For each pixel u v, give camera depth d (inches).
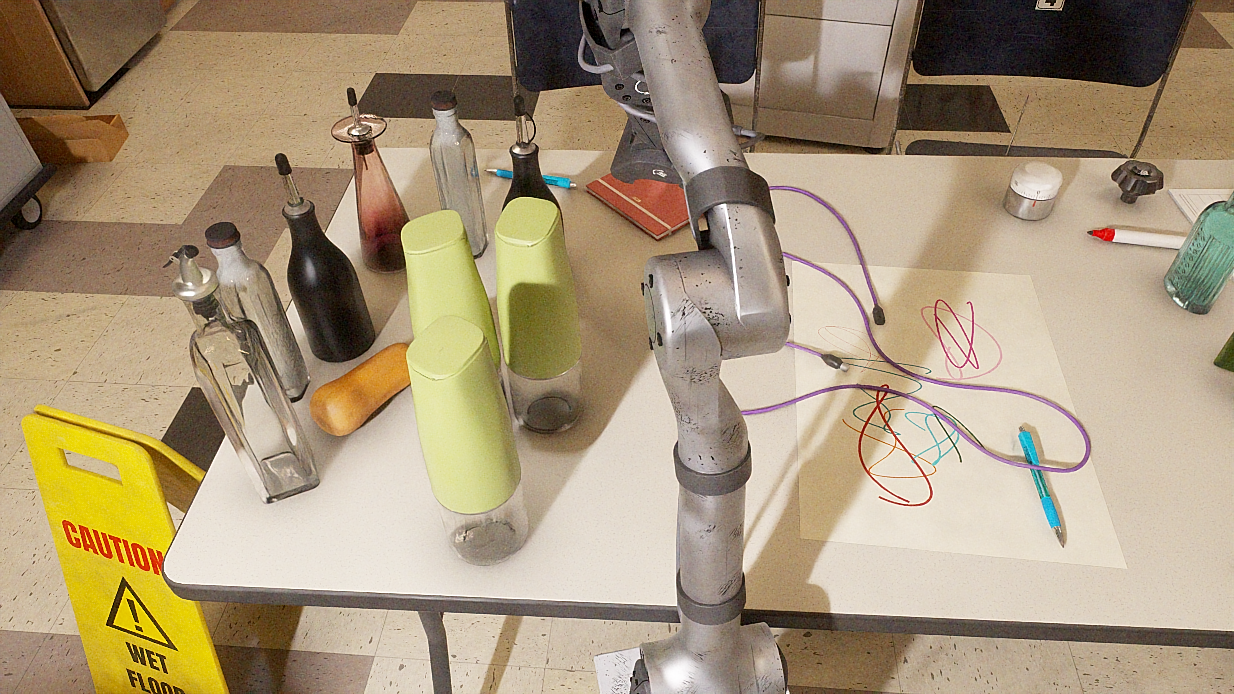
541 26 67.06
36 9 106.52
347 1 138.41
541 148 106.15
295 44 127.84
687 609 24.66
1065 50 68.46
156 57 125.76
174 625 49.28
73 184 102.62
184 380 79.29
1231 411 36.31
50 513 47.93
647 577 31.33
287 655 60.20
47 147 104.18
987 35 68.54
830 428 36.09
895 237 45.16
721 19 67.37
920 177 49.02
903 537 32.29
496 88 117.11
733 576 23.83
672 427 36.32
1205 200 46.64
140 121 112.79
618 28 21.89
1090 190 47.79
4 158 88.63
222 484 34.69
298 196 34.63
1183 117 108.20
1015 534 32.28
